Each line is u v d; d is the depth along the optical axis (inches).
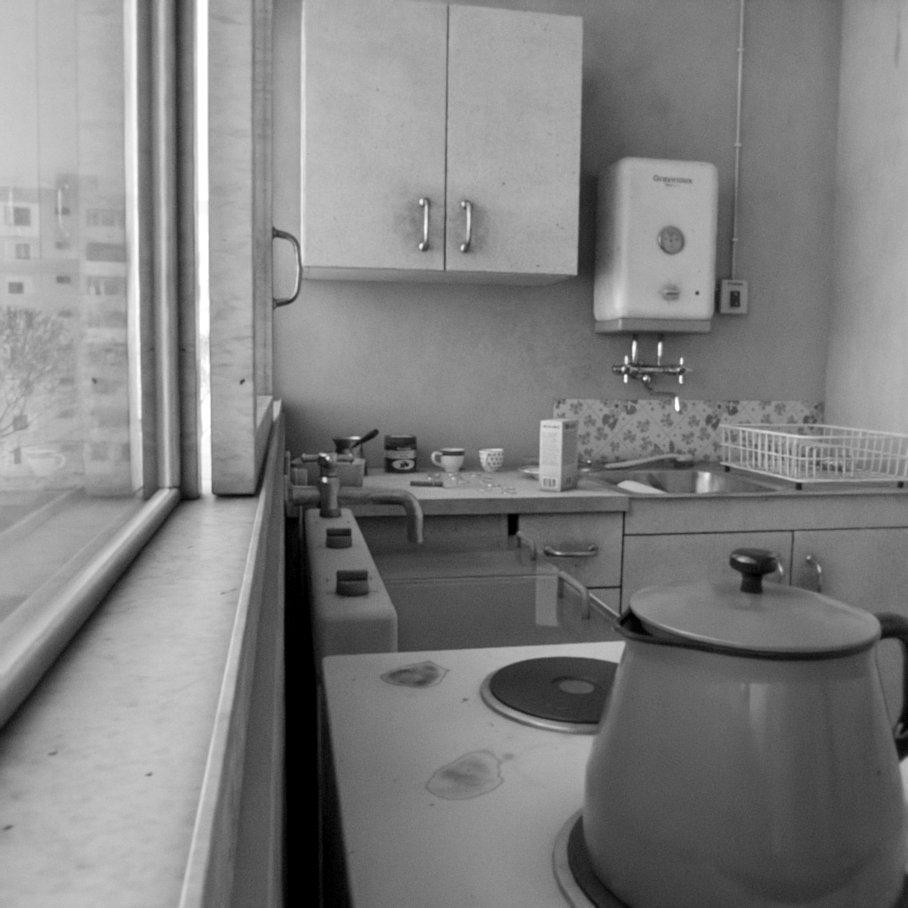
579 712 25.64
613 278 81.96
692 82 87.98
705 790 15.10
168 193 21.32
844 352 91.21
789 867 14.53
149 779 7.39
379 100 71.95
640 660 16.30
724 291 90.08
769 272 91.85
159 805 6.95
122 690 9.40
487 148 74.10
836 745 14.94
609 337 89.21
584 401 89.28
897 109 82.41
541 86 74.40
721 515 72.21
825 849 14.59
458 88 73.08
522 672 28.97
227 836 7.17
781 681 15.02
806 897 14.56
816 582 74.66
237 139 22.01
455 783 21.78
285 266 82.29
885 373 84.84
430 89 72.65
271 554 21.61
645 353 90.14
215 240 22.18
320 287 83.13
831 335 93.41
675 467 90.30
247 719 10.88
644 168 80.21
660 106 87.61
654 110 87.53
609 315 83.43
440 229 74.08
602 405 89.70
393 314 84.74
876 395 86.21
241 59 21.82
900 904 16.29
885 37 83.80
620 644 33.02
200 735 8.30
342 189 72.17
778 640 15.11
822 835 14.62
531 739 24.45
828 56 90.53
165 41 20.93
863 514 74.84
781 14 89.03
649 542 71.22
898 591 76.39
